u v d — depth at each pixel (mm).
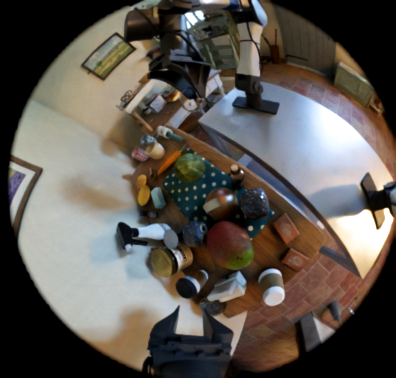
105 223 296
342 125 177
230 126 398
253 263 255
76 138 436
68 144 337
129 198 525
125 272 215
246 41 137
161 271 248
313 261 570
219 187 359
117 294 142
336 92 570
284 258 209
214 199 302
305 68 831
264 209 218
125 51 396
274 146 306
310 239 199
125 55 431
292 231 220
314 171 232
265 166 339
